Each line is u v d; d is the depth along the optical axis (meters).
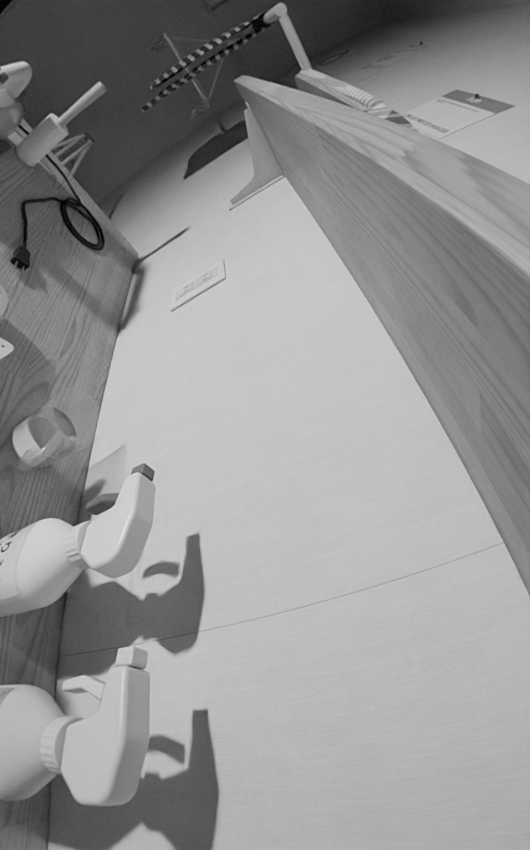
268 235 0.619
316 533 0.285
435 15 1.194
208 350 0.507
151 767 0.235
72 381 0.537
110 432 0.520
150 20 1.491
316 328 0.419
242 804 0.196
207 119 1.922
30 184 0.612
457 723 0.174
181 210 0.998
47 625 0.343
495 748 0.157
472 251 0.092
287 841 0.171
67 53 1.529
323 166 0.247
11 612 0.275
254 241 0.633
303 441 0.341
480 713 0.171
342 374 0.362
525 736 0.153
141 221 1.178
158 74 1.702
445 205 0.097
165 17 1.492
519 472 0.133
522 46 0.624
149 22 1.497
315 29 1.618
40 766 0.171
